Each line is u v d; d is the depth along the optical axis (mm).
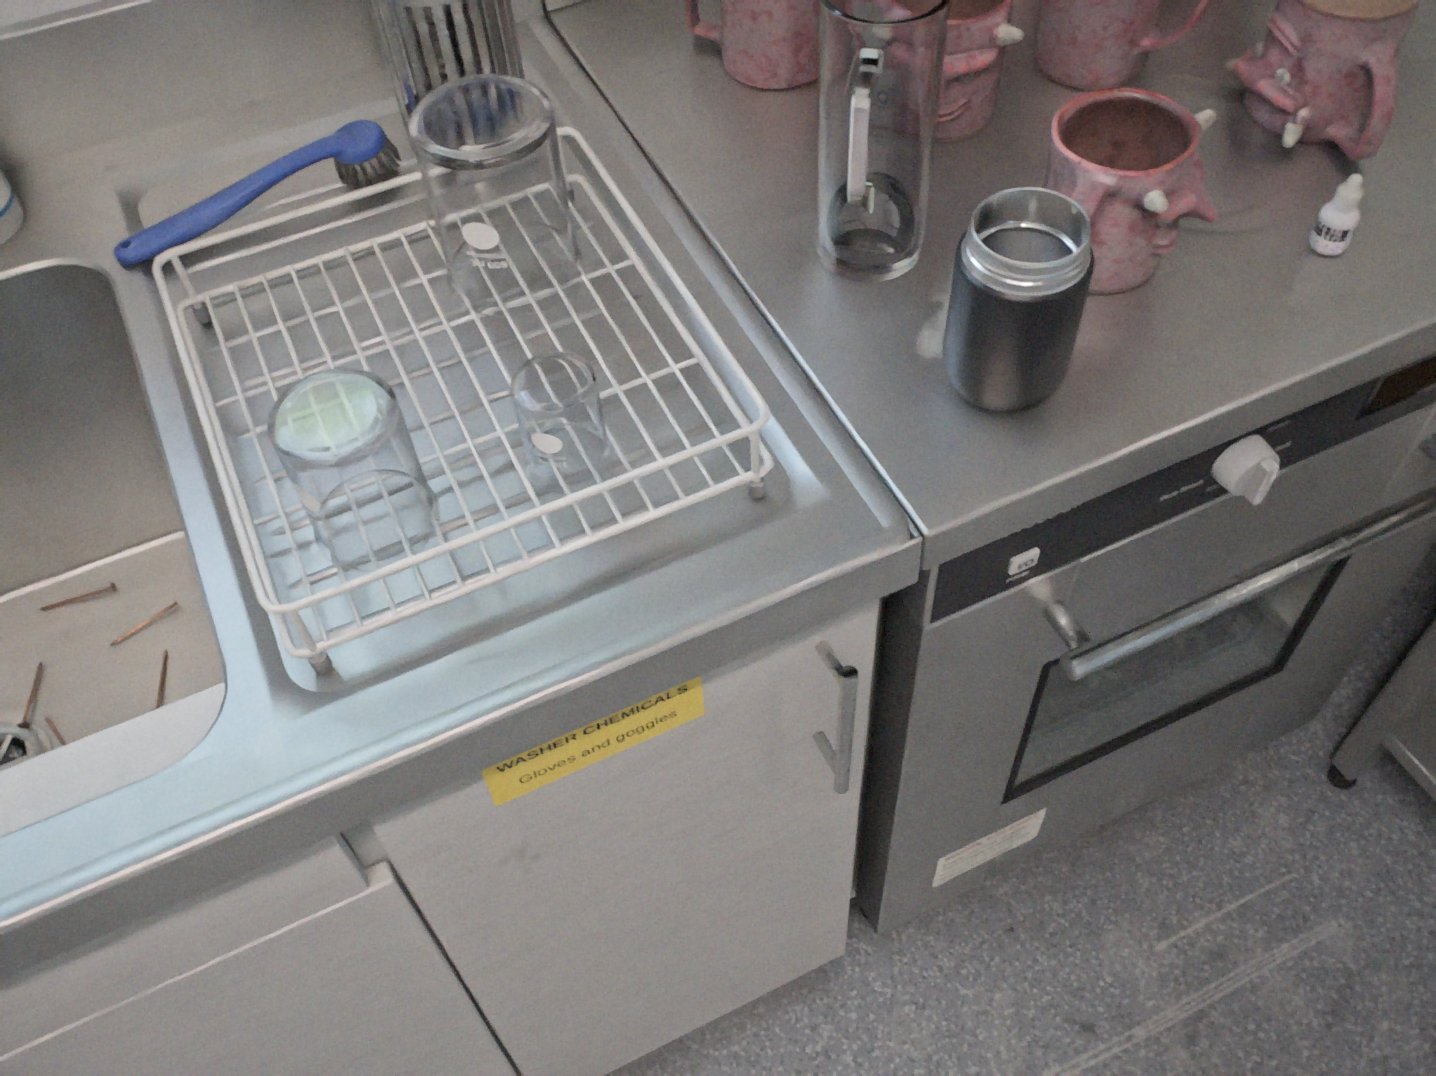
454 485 782
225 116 1050
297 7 1022
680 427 834
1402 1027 1443
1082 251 726
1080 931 1521
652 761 886
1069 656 947
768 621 755
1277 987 1474
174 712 774
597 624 737
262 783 687
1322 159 949
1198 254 896
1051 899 1545
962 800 1216
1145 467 820
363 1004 966
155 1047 871
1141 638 955
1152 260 867
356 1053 1026
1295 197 926
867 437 811
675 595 747
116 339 1010
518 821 864
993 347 767
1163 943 1509
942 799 1191
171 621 1123
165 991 822
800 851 1132
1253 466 897
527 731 727
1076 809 1395
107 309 984
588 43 1088
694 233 935
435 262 942
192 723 769
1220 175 945
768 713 910
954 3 983
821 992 1493
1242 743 1485
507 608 755
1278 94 939
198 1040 891
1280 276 879
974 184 954
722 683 849
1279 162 950
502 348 885
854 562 754
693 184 970
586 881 982
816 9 992
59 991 768
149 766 753
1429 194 920
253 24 1017
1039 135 984
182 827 673
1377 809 1595
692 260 920
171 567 1158
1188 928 1518
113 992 795
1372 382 933
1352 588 1255
